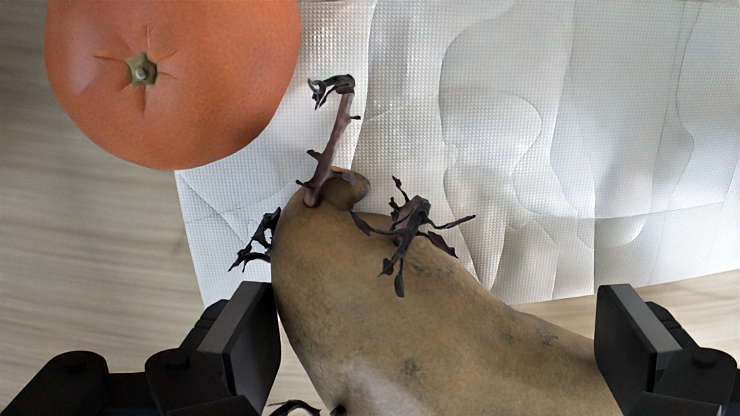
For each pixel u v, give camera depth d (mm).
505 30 147
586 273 185
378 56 139
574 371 136
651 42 162
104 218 128
